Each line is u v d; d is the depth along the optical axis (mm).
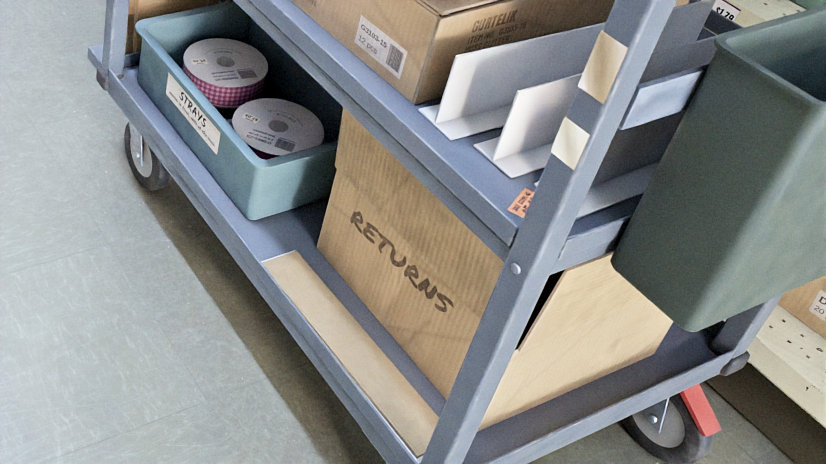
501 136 926
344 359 1166
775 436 1316
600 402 1147
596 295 1014
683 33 1068
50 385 1328
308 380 1360
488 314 893
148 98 1561
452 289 1079
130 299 1457
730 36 747
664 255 821
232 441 1276
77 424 1283
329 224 1280
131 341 1396
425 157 928
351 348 1180
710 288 790
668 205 808
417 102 1011
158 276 1497
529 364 1061
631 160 927
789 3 1240
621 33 708
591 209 895
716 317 817
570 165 774
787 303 1310
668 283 823
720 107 750
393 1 1005
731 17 1238
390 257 1177
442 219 1059
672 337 1232
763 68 714
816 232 806
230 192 1377
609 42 719
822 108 680
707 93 757
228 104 1497
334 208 1263
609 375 1179
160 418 1298
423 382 1154
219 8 1584
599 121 743
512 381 1067
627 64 713
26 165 1681
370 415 1099
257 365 1376
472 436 982
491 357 902
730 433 1333
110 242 1548
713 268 782
